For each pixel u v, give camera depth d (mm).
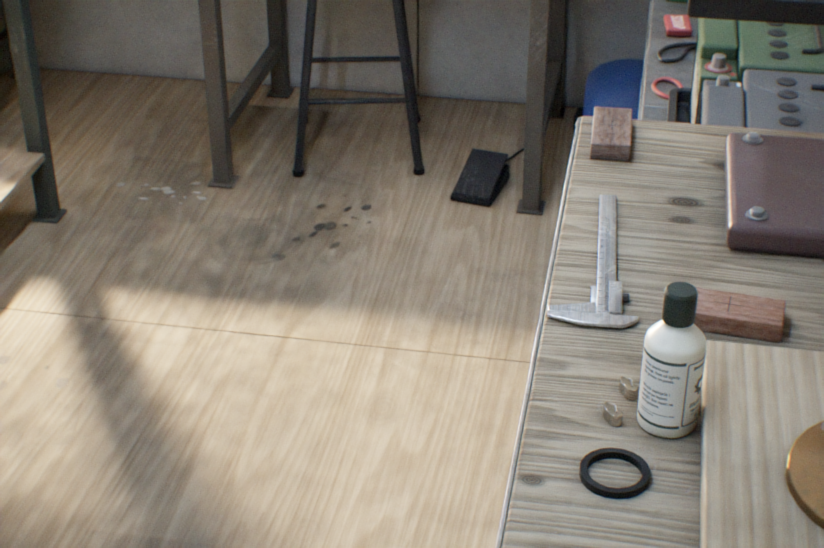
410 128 3297
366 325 2790
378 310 2837
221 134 3229
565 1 3454
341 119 3612
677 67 2320
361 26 3665
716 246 1263
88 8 3787
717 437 998
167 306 2854
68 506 2330
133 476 2395
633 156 1418
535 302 2859
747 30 1932
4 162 3036
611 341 1134
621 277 1218
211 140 3242
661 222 1301
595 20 3538
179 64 3823
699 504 963
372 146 3477
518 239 3079
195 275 2957
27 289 2913
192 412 2548
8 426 2516
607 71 3225
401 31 3197
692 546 928
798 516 925
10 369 2667
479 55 3645
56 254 3035
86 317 2821
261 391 2602
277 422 2522
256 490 2362
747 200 1278
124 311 2839
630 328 1150
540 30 2955
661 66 2324
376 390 2603
